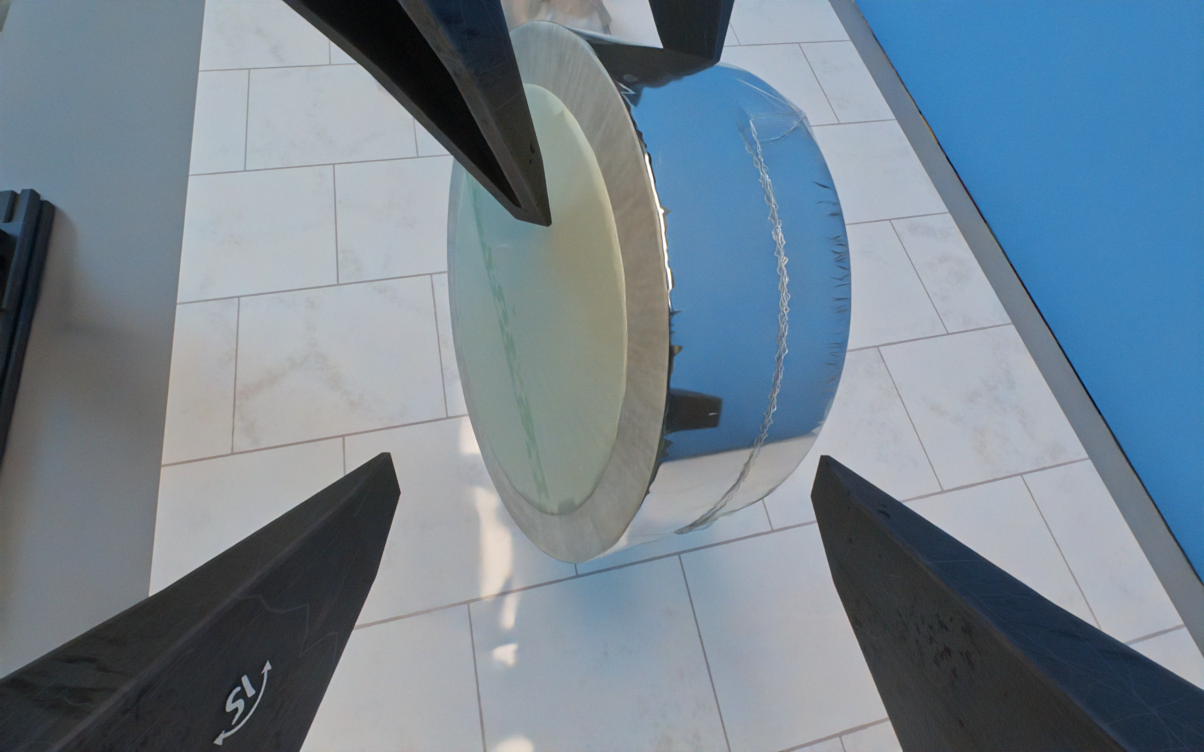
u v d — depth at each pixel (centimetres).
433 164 44.6
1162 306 37.1
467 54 7.7
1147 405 38.9
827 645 33.0
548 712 30.0
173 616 5.8
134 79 44.9
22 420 33.2
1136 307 38.6
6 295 33.6
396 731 28.9
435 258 41.0
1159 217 36.5
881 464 38.2
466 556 32.8
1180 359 36.6
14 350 34.1
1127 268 38.8
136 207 40.1
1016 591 6.1
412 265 40.6
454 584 32.1
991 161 47.6
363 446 34.8
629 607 32.7
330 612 7.8
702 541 34.7
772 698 31.5
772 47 55.6
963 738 6.1
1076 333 42.9
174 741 5.5
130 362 35.4
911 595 6.8
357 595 8.5
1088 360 42.3
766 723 31.0
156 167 41.7
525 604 32.1
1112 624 35.5
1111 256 39.7
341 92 46.7
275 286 38.6
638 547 34.1
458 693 29.9
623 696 30.7
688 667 31.7
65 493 31.9
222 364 35.9
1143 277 37.9
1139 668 5.1
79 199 39.8
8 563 30.1
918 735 6.9
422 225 42.1
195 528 31.8
